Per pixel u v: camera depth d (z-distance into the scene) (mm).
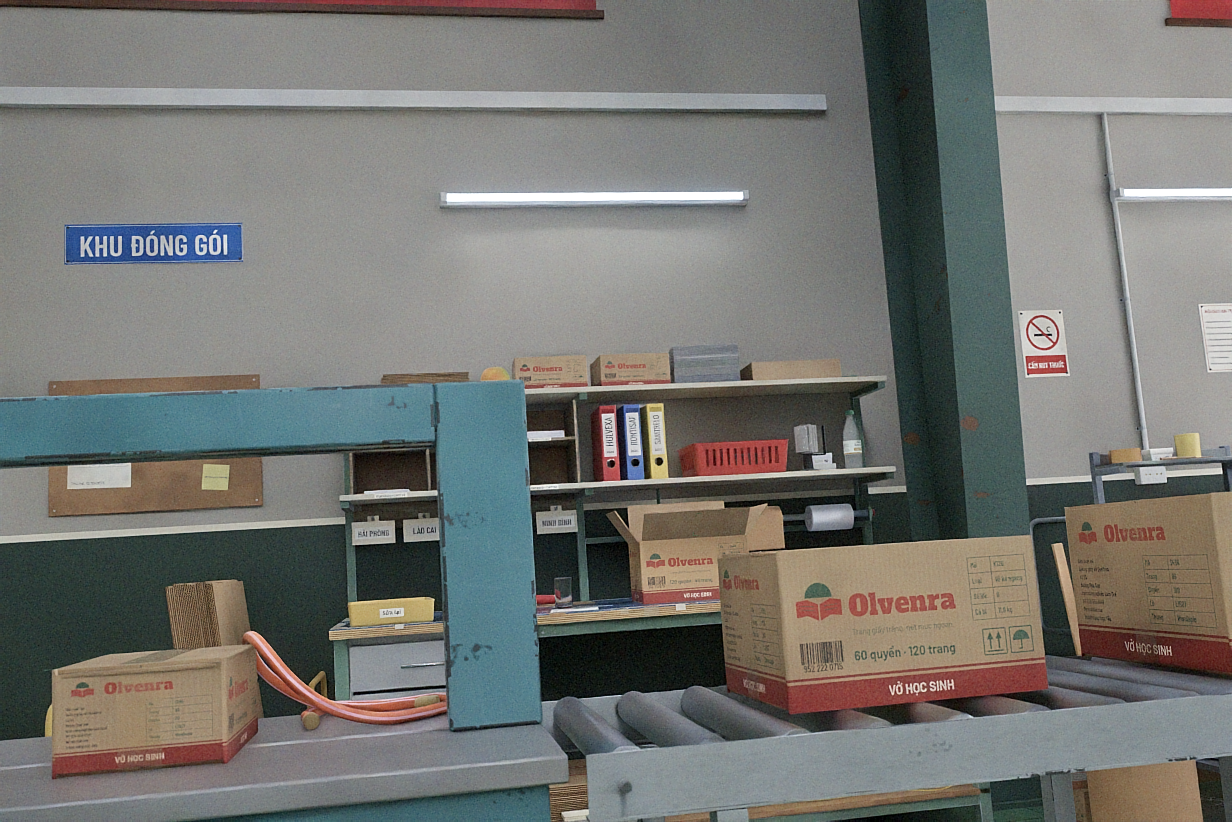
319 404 1444
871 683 1411
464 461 1466
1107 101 4827
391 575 4081
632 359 4054
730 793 1245
